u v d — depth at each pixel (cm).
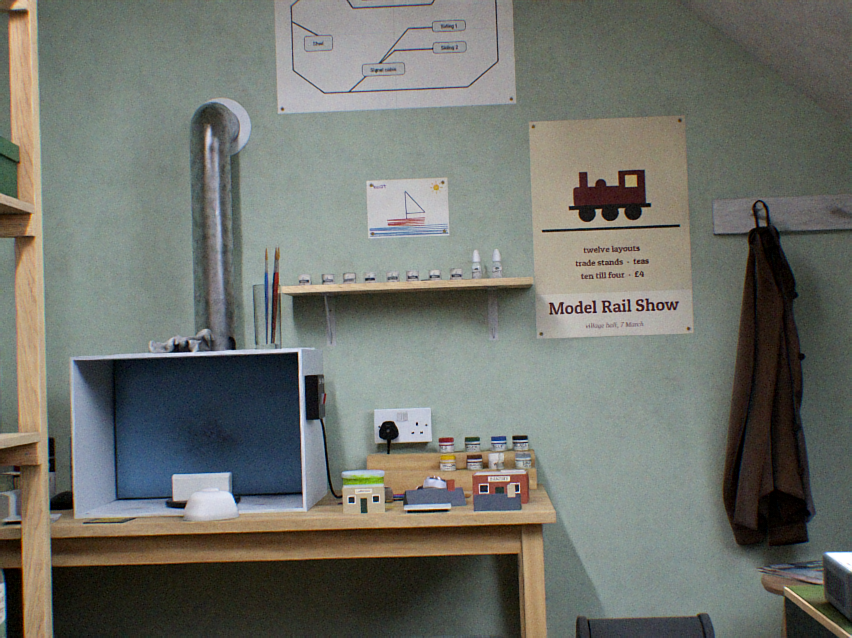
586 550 332.3
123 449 319.1
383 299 336.5
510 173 336.2
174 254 339.3
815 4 279.5
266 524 274.0
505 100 336.7
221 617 335.7
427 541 276.0
